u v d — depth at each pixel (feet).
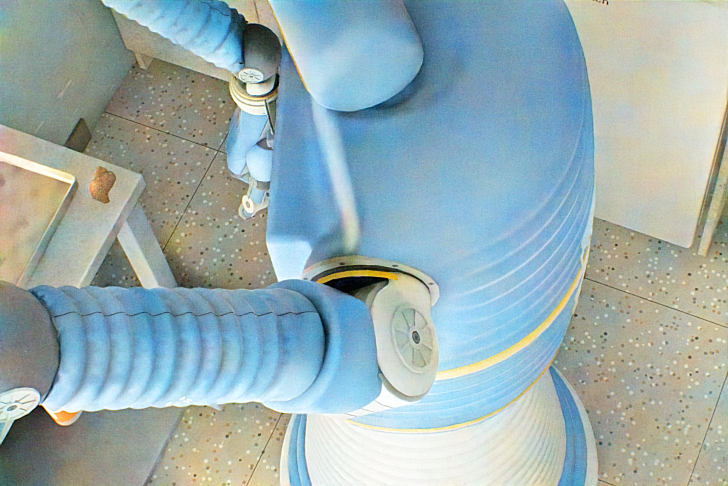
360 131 4.586
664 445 8.879
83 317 3.594
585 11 7.594
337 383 4.229
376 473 7.011
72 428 8.651
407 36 4.186
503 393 5.694
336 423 6.846
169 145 10.269
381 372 4.416
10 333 3.385
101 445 8.582
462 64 4.679
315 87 4.237
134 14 5.978
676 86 7.826
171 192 10.080
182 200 10.040
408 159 4.523
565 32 4.780
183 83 10.518
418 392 4.509
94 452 8.565
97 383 3.599
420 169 4.505
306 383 4.186
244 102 6.572
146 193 10.094
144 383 3.716
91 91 10.170
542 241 4.771
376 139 4.567
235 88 6.583
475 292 4.783
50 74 9.530
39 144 6.896
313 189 4.875
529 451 7.233
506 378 5.507
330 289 4.324
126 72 10.592
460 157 4.514
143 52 10.231
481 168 4.502
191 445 9.162
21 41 9.031
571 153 4.686
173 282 7.755
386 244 4.492
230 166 6.982
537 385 7.040
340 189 4.619
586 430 8.560
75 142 10.142
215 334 3.882
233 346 3.931
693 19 7.249
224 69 9.934
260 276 9.700
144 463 8.504
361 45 4.134
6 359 3.369
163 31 6.100
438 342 5.081
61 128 9.932
